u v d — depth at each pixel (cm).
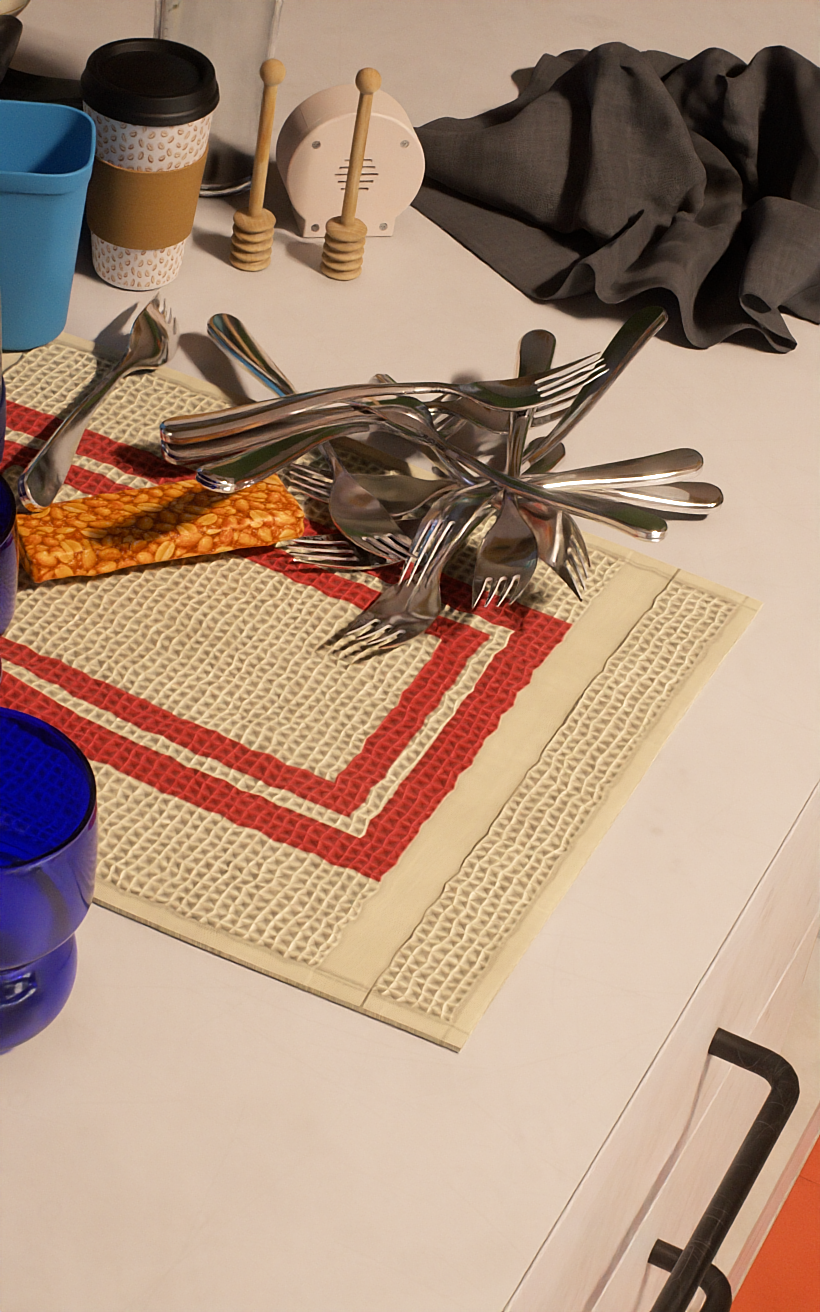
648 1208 123.4
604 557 127.1
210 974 105.5
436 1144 100.7
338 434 121.7
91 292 138.4
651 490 129.3
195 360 135.1
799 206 142.0
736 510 131.5
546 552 123.5
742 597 126.2
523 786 115.0
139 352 132.0
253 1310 94.3
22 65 154.3
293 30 161.0
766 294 138.9
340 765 114.6
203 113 132.9
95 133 129.6
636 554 127.6
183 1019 103.7
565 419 128.2
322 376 135.4
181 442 125.6
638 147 147.2
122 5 160.8
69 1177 97.5
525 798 114.5
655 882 112.2
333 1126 100.8
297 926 107.5
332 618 121.5
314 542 124.5
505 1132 101.6
